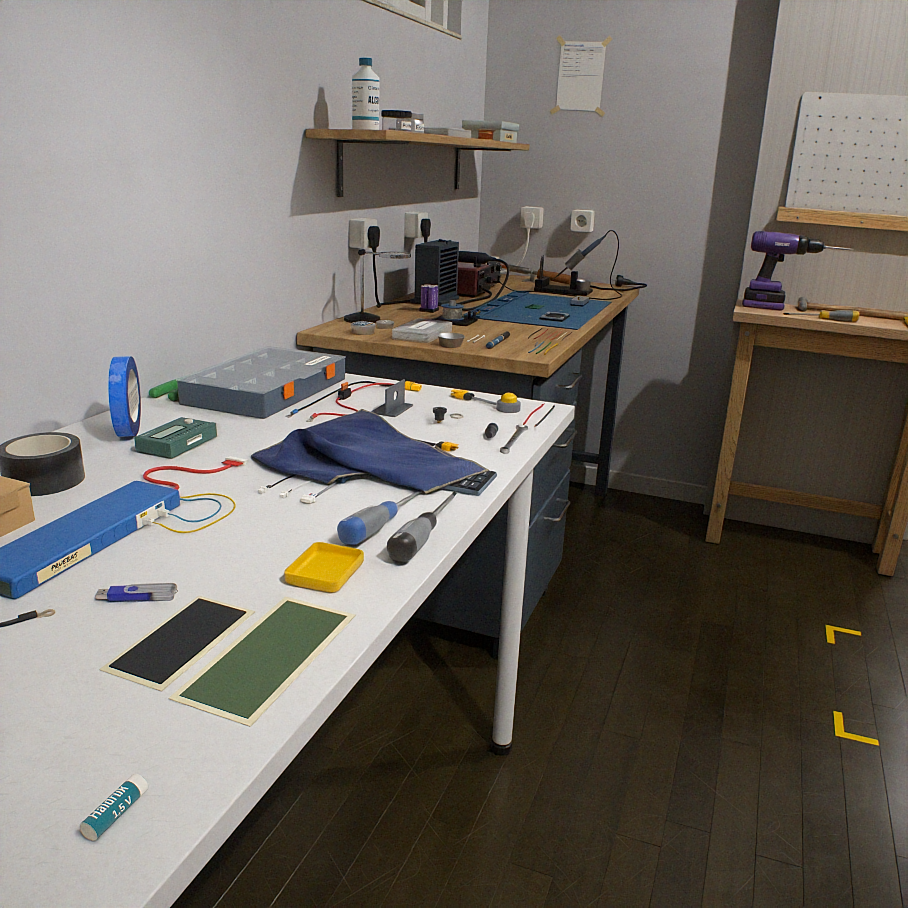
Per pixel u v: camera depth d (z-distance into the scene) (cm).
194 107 136.2
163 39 126.4
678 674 188.3
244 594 76.9
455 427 126.4
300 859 134.6
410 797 149.2
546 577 203.1
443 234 252.4
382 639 72.5
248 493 99.5
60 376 118.8
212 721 59.5
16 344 110.4
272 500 97.8
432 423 127.9
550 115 260.7
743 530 264.5
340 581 77.9
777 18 219.4
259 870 132.0
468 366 166.2
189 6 130.4
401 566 83.3
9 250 106.7
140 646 67.6
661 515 273.8
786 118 226.9
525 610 185.7
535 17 252.3
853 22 212.7
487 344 169.7
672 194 254.7
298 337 179.3
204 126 139.5
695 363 269.6
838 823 145.1
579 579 230.1
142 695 62.0
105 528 84.1
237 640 69.4
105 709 60.2
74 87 111.8
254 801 54.8
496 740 159.6
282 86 159.1
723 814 147.0
